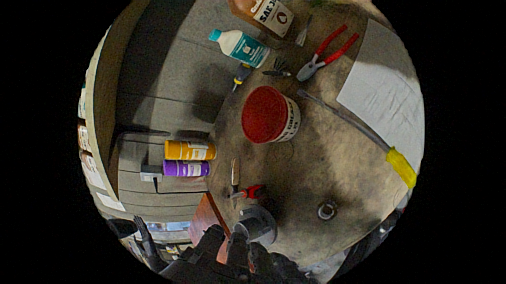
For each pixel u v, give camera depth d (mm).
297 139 304
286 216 292
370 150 182
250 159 407
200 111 532
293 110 282
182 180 709
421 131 73
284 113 251
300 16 309
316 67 271
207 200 650
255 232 269
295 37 324
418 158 73
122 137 388
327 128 255
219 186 518
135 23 189
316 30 274
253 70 439
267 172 355
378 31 136
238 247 71
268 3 250
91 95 99
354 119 213
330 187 231
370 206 153
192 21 315
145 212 711
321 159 256
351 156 210
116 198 243
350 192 197
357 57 201
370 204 154
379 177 156
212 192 557
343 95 231
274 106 265
